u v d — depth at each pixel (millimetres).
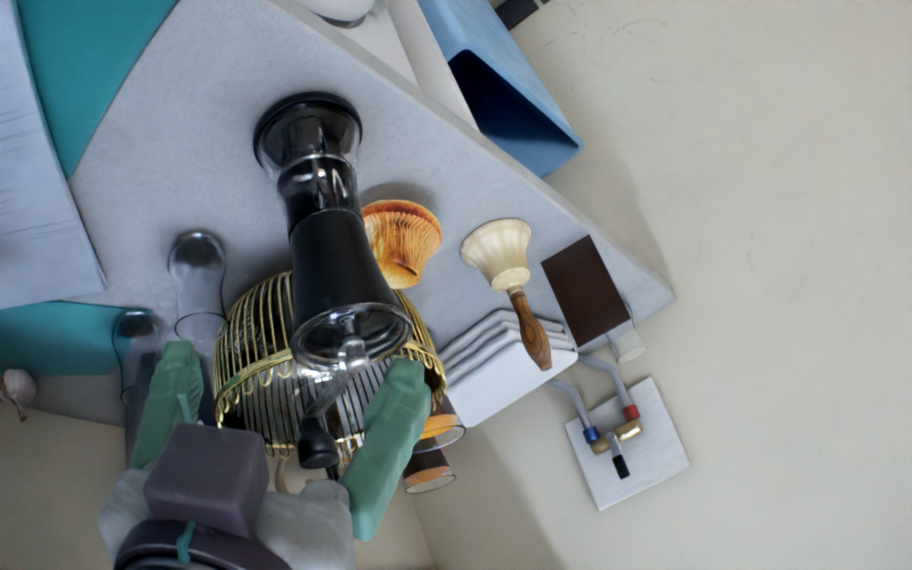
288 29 381
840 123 914
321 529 170
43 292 465
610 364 1017
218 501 148
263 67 399
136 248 497
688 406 963
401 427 245
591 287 714
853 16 929
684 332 1002
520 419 1139
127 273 518
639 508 959
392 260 525
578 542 1001
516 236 659
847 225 874
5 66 281
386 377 271
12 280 434
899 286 796
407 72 814
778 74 1006
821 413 827
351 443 769
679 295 1025
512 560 1061
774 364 896
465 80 1385
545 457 1087
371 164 522
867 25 908
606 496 980
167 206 472
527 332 615
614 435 957
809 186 929
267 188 501
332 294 348
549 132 1208
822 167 921
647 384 997
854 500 752
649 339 1036
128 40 331
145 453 206
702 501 901
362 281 359
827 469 795
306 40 394
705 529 882
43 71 314
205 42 362
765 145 994
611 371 1010
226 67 386
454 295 756
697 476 919
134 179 433
